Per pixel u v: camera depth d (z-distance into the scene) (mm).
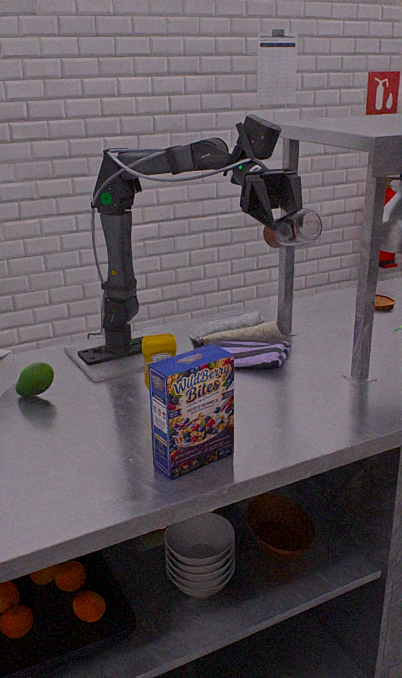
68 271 2848
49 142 2631
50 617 1349
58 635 1306
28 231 2710
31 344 2881
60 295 2868
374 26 3161
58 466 1192
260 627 1364
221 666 1669
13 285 2756
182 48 2757
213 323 1714
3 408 1392
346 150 3330
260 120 1299
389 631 1567
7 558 973
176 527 1439
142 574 1491
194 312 3225
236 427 1311
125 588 1452
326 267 3527
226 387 1160
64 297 2880
